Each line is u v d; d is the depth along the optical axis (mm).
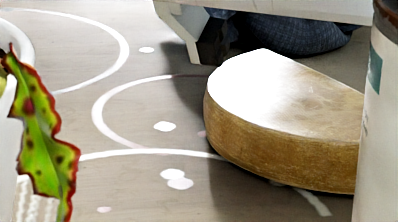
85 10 665
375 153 295
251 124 434
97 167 445
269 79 483
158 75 558
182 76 558
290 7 394
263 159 433
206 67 575
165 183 434
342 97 462
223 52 457
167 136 481
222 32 449
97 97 523
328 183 426
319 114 443
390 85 282
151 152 462
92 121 493
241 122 438
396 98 280
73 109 506
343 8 386
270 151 430
